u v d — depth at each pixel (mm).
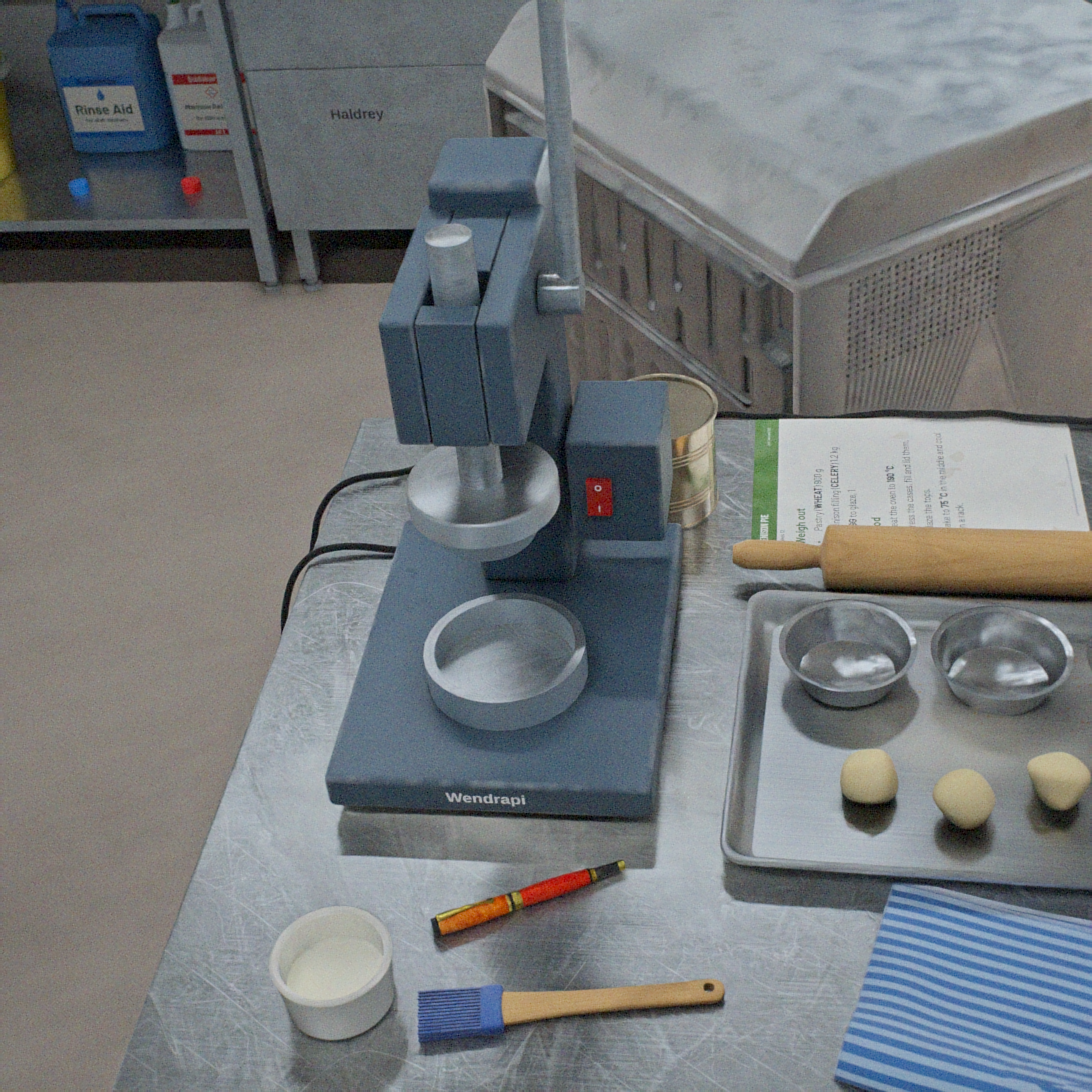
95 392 3519
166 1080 1158
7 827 2586
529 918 1240
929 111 2043
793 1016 1158
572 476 1373
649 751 1299
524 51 2375
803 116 2060
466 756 1310
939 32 2219
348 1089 1141
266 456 3292
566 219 1182
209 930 1255
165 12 4153
